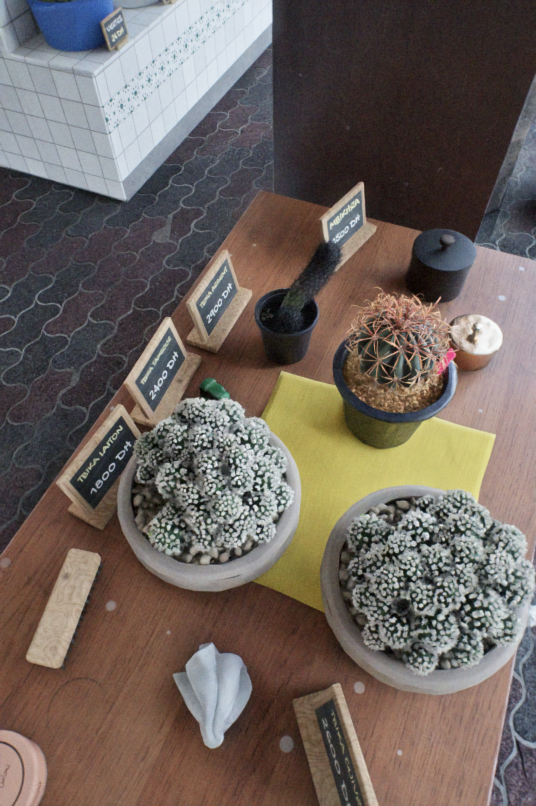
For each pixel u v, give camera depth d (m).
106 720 0.573
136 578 0.653
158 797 0.536
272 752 0.555
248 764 0.550
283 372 0.814
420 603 0.473
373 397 0.673
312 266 0.760
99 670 0.599
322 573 0.566
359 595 0.512
